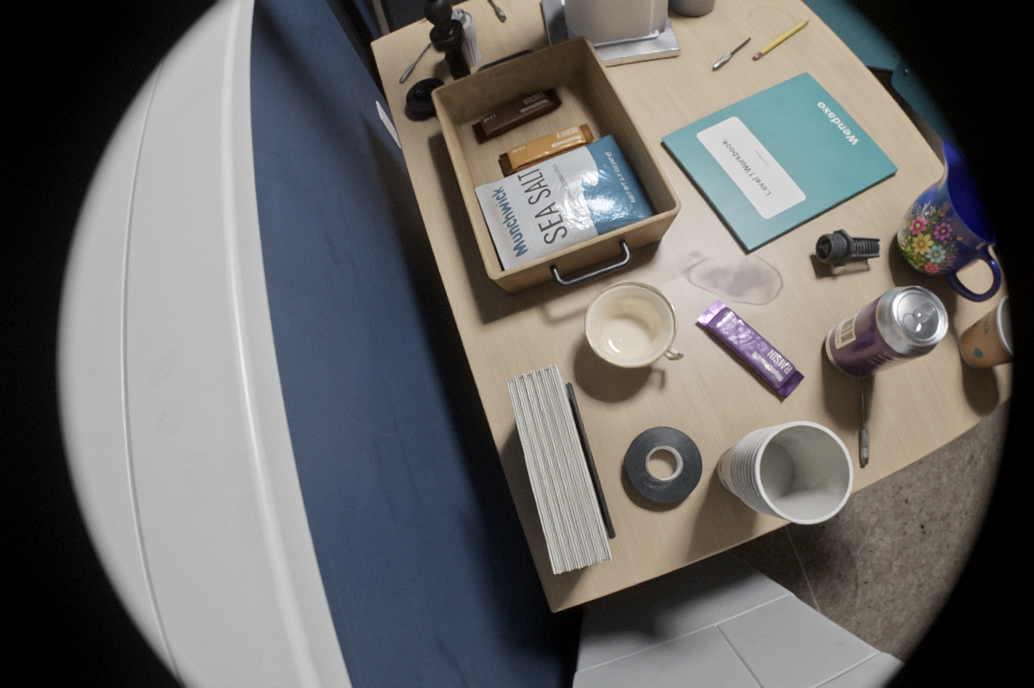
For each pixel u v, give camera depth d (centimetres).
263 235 33.0
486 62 61.0
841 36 86.3
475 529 56.9
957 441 100.8
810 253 46.5
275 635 13.0
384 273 60.6
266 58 43.7
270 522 14.2
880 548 98.6
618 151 50.5
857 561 98.9
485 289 51.6
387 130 102.4
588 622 69.9
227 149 19.3
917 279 43.7
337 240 48.0
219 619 13.4
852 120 48.8
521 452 46.2
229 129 19.8
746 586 59.0
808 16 55.1
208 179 18.7
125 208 19.7
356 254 52.4
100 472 15.8
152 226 18.7
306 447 29.1
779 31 54.9
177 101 21.3
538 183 48.7
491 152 55.8
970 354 39.2
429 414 56.7
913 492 100.3
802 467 34.0
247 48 24.0
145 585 14.2
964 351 40.1
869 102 50.0
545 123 55.6
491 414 47.7
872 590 96.4
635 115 54.5
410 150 58.9
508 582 61.5
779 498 34.7
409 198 98.7
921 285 43.5
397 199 86.0
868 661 29.9
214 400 15.6
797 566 101.4
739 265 47.5
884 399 41.5
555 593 42.2
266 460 15.1
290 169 41.8
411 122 60.2
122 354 17.1
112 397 16.6
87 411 16.8
